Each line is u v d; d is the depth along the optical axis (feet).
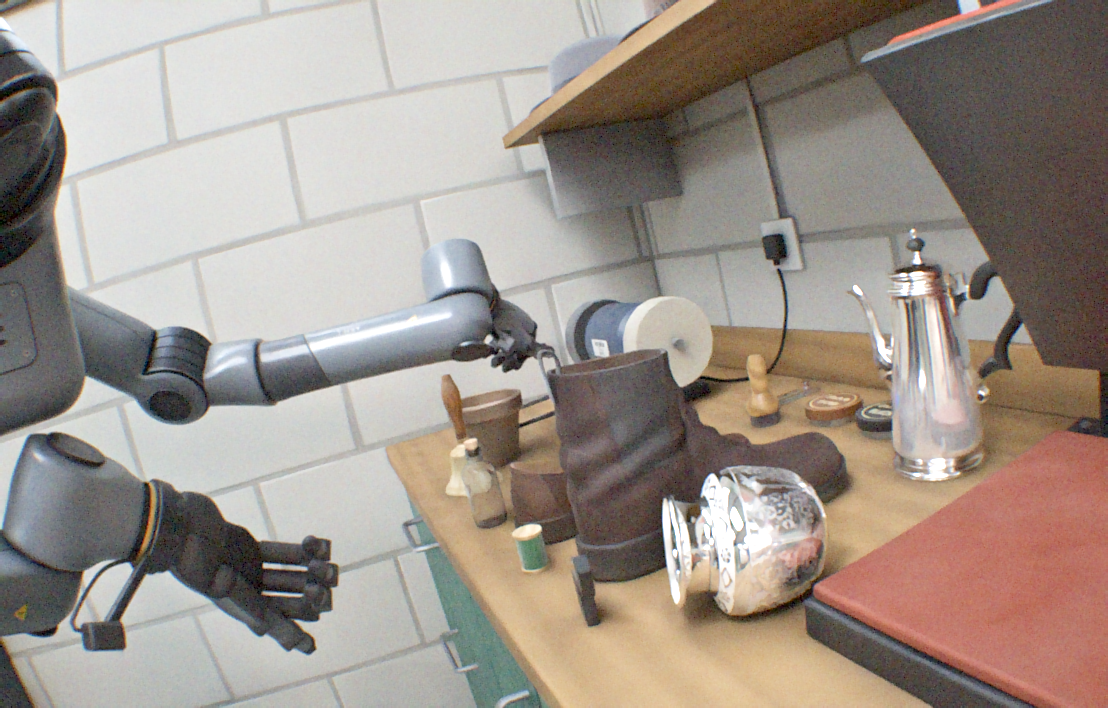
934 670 1.042
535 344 3.053
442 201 4.439
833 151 3.009
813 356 3.503
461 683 4.753
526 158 4.607
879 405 2.623
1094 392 1.937
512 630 1.800
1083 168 1.064
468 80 4.425
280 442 4.211
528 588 2.032
